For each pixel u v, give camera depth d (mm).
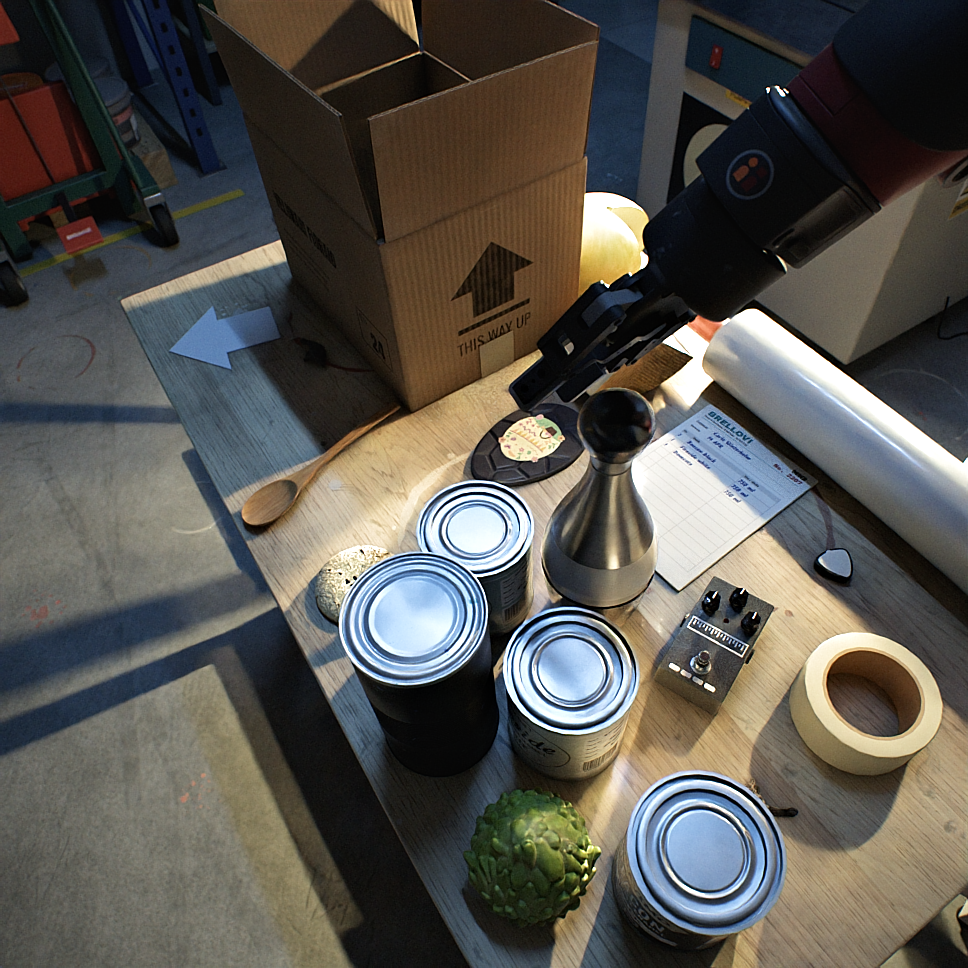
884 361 2139
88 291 2475
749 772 629
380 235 1095
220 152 2979
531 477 817
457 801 624
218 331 990
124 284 2489
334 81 909
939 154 360
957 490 687
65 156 2488
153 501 1935
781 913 563
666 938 517
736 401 883
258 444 871
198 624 1716
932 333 2201
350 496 820
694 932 459
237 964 1302
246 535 794
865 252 1777
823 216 382
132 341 2314
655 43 2034
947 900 562
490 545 639
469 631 499
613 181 2743
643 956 551
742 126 367
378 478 834
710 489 802
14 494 1967
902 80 339
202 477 1977
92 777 1512
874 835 594
